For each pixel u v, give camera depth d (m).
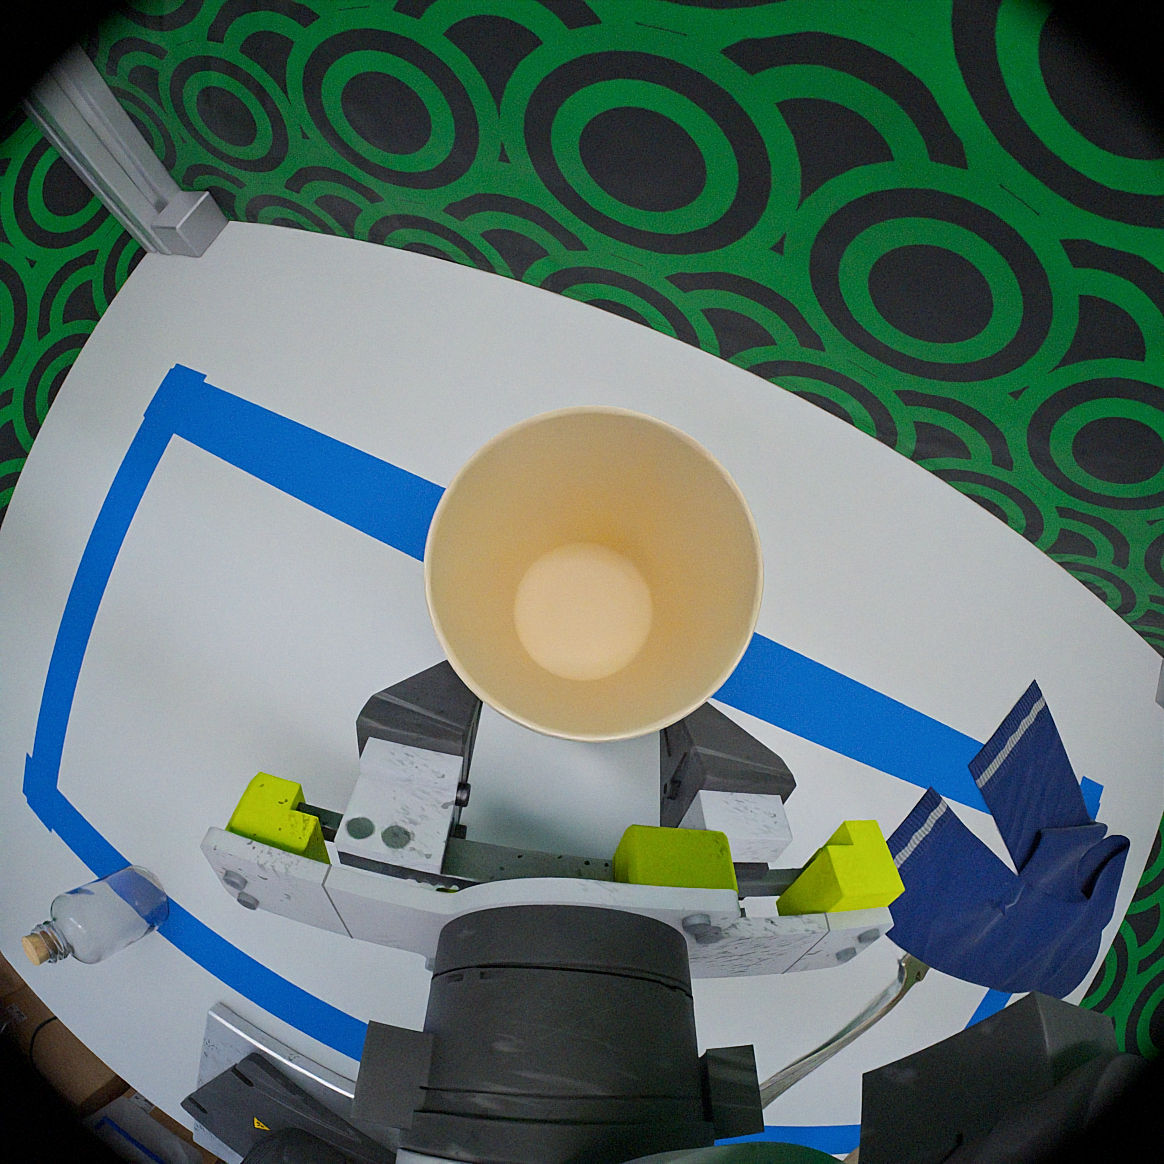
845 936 0.099
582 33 0.102
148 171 0.192
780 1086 0.192
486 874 0.098
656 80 0.114
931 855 0.215
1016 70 0.054
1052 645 0.235
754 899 0.213
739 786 0.121
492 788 0.218
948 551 0.241
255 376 0.243
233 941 0.198
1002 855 0.217
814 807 0.220
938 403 0.197
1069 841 0.201
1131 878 0.212
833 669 0.230
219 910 0.201
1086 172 0.066
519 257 0.234
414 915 0.089
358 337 0.247
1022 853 0.215
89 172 0.159
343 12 0.099
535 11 0.096
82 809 0.202
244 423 0.238
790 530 0.239
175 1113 0.164
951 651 0.233
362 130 0.166
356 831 0.095
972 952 0.205
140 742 0.212
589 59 0.112
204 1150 0.469
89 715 0.212
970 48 0.057
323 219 0.244
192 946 0.195
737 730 0.145
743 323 0.218
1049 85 0.051
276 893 0.090
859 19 0.066
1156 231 0.062
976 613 0.236
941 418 0.205
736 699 0.227
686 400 0.246
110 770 0.208
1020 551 0.243
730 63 0.098
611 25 0.097
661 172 0.153
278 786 0.109
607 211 0.183
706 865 0.095
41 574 0.222
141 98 0.134
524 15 0.099
